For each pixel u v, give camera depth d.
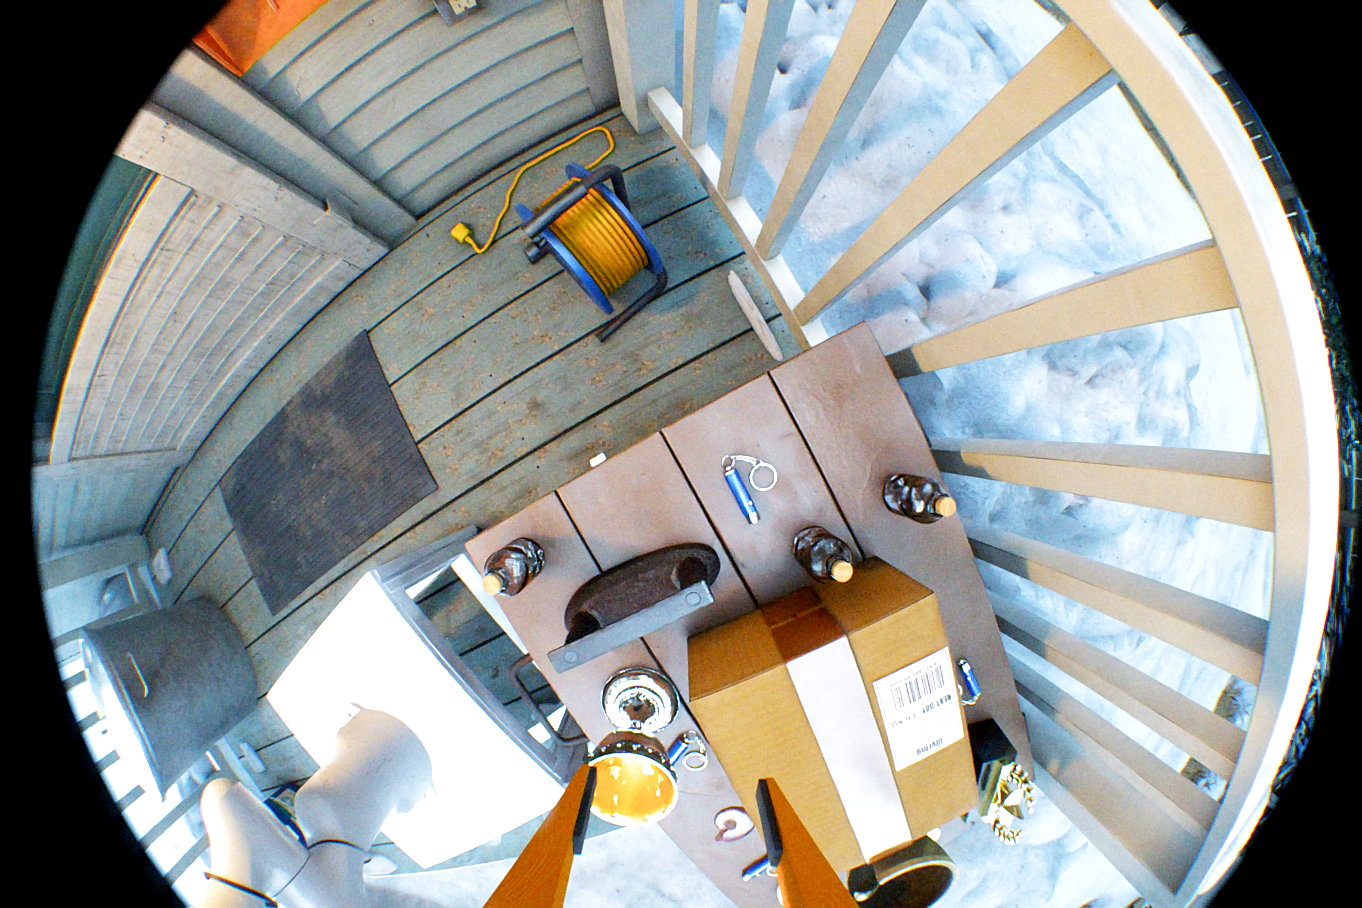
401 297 0.954
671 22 0.600
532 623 0.486
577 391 0.981
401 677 0.589
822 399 0.478
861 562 0.488
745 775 0.368
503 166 0.939
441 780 0.602
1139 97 0.088
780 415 0.478
